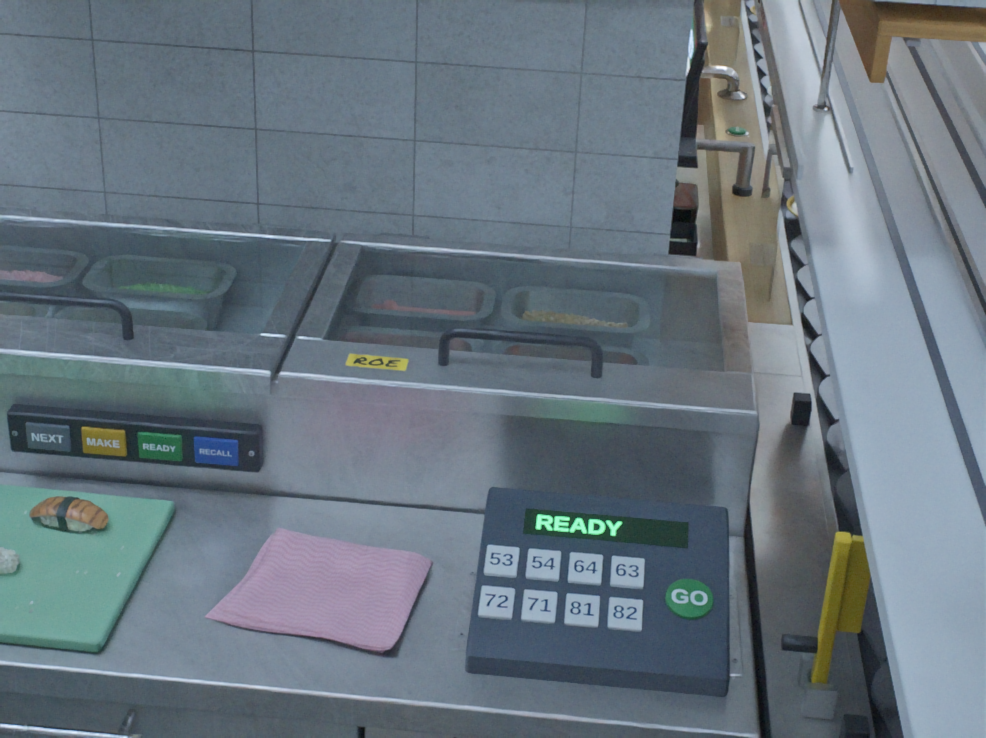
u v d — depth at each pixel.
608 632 1.441
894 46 2.645
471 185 1.961
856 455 1.454
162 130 1.966
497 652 1.425
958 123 2.304
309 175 1.976
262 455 1.655
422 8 1.861
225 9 1.885
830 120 2.293
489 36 1.870
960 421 1.514
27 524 1.586
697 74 2.390
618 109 1.896
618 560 1.495
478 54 1.881
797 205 2.039
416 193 1.973
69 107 1.964
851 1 2.049
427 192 1.971
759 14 2.828
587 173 1.939
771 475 1.821
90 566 1.527
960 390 1.574
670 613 1.457
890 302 1.750
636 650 1.428
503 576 1.484
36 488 1.645
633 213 1.957
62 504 1.571
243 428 1.633
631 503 1.555
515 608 1.459
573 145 1.923
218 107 1.945
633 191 1.944
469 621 1.494
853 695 1.479
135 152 1.984
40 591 1.489
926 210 1.997
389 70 1.901
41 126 1.980
